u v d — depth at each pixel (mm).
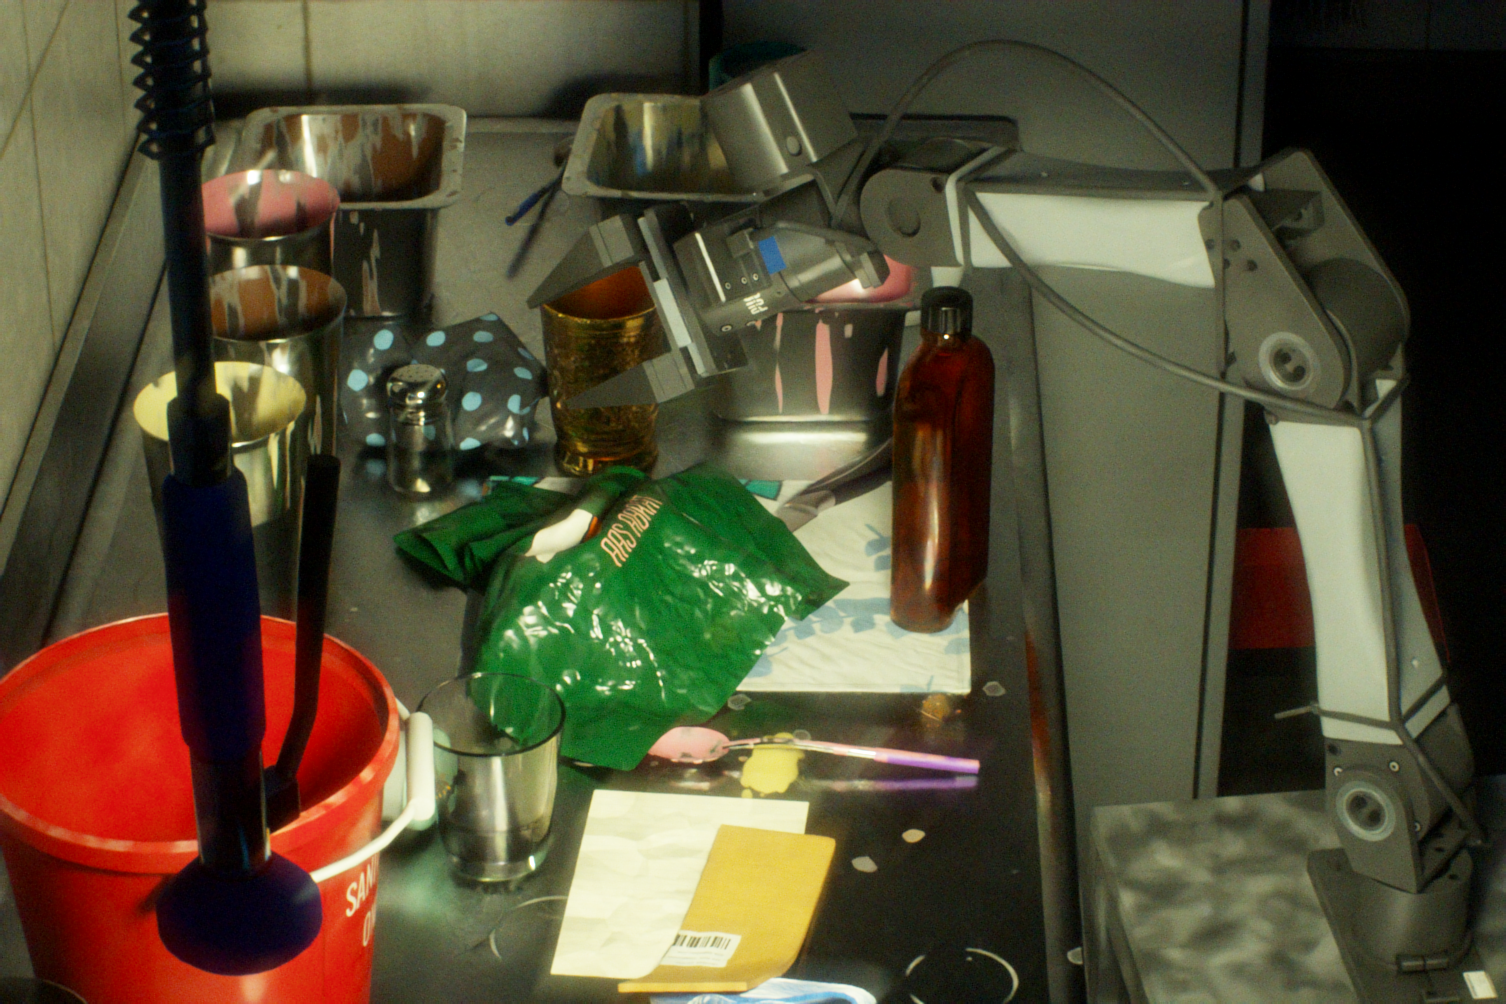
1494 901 2308
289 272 2537
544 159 3077
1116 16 3130
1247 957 2263
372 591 2531
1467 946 2242
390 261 2817
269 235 2677
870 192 2226
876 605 2516
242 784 1522
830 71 3159
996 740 2387
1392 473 2149
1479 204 5056
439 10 3116
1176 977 2247
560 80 3145
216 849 1536
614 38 3126
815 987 2113
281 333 2555
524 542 2482
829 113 2262
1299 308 2071
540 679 2400
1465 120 5264
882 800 2332
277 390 2420
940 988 2177
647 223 2291
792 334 2672
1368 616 2149
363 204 2782
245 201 2663
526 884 2260
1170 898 2312
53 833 1981
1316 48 5227
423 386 2596
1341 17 5106
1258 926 2288
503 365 2684
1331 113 5263
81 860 1980
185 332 1430
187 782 2196
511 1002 2165
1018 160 2205
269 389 2424
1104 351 3280
